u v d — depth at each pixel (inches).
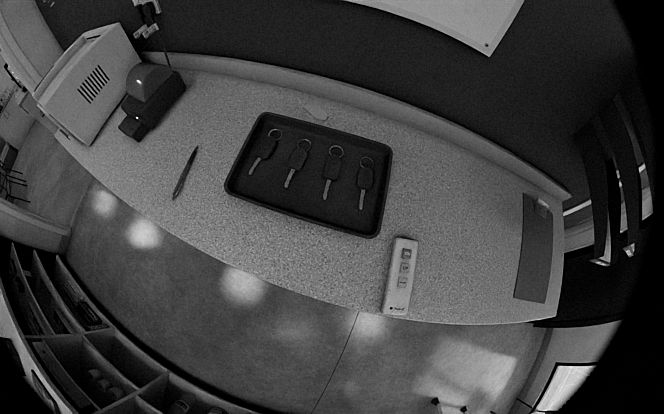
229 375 32.27
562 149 11.53
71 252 39.90
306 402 29.60
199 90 21.11
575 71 5.63
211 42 19.16
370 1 10.89
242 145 18.10
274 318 40.03
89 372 11.91
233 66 20.47
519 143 15.03
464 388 26.10
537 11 5.17
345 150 17.93
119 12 15.92
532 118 11.94
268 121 18.78
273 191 16.22
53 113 11.08
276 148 17.85
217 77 21.99
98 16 16.33
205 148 17.90
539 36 6.44
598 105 5.03
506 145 16.29
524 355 25.29
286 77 19.80
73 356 12.33
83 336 18.03
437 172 17.43
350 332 38.68
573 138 9.60
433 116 17.29
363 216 15.51
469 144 17.86
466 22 9.05
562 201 15.58
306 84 19.81
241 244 14.54
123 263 42.04
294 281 13.54
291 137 18.36
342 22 13.65
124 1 14.29
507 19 7.04
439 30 10.60
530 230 14.45
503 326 34.01
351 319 40.13
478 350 32.07
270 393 30.63
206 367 32.59
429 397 27.16
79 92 13.83
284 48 17.72
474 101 14.50
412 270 13.18
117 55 17.09
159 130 18.76
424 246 14.59
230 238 14.68
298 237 14.92
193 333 36.56
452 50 11.83
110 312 34.61
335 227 14.14
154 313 37.38
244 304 41.12
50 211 44.48
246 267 13.83
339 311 41.03
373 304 12.79
